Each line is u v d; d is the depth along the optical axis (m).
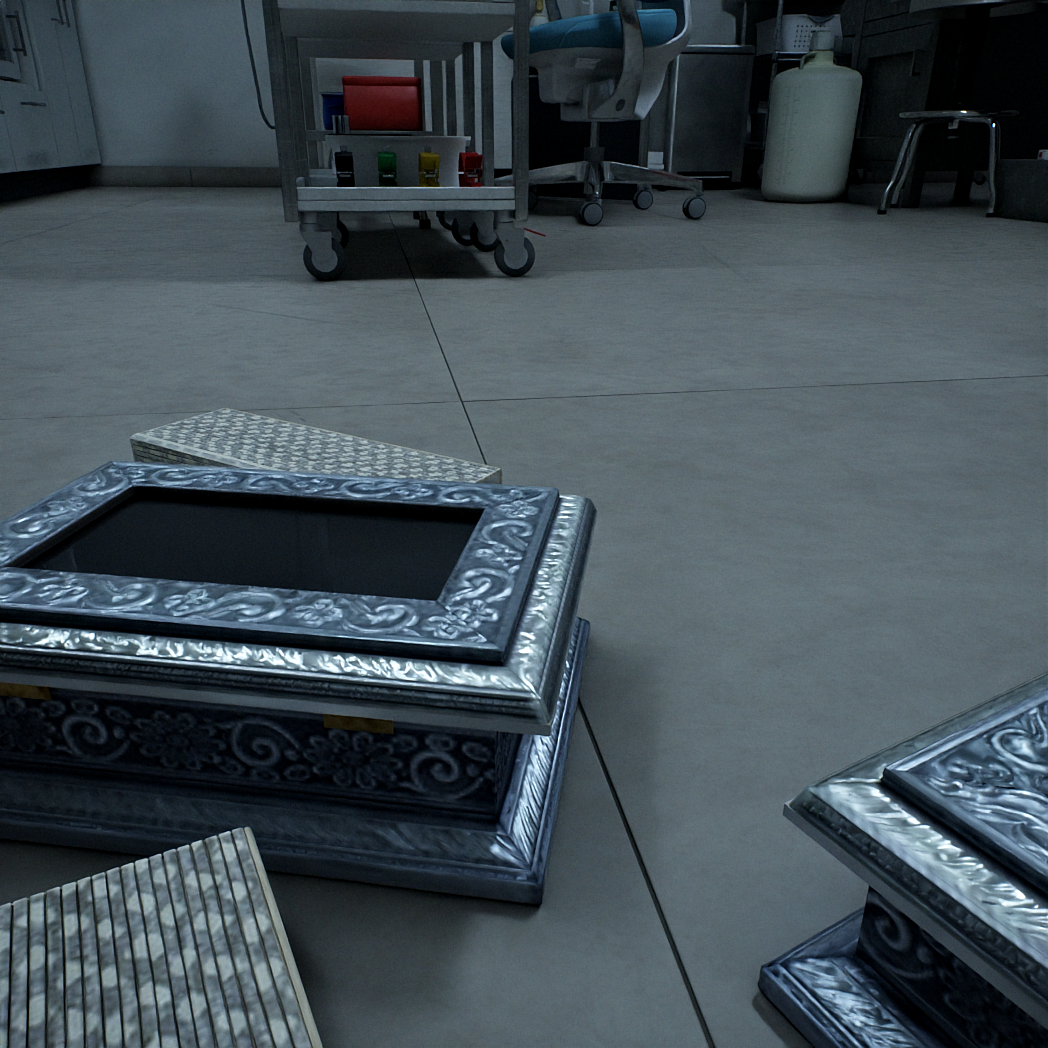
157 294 1.428
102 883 0.254
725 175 4.384
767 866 0.312
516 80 1.483
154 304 1.344
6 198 3.296
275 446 0.612
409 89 2.750
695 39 4.492
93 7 4.035
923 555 0.544
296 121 1.841
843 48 4.249
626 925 0.288
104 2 4.034
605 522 0.589
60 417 0.804
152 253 1.920
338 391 0.892
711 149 4.329
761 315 1.282
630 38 2.464
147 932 0.239
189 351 1.054
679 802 0.341
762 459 0.707
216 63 4.193
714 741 0.376
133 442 0.632
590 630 0.460
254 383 0.919
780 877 0.307
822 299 1.409
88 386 0.904
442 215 2.415
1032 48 3.083
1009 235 2.307
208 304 1.348
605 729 0.383
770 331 1.176
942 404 0.853
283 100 1.438
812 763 0.363
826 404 0.853
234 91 4.249
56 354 1.034
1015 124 3.176
